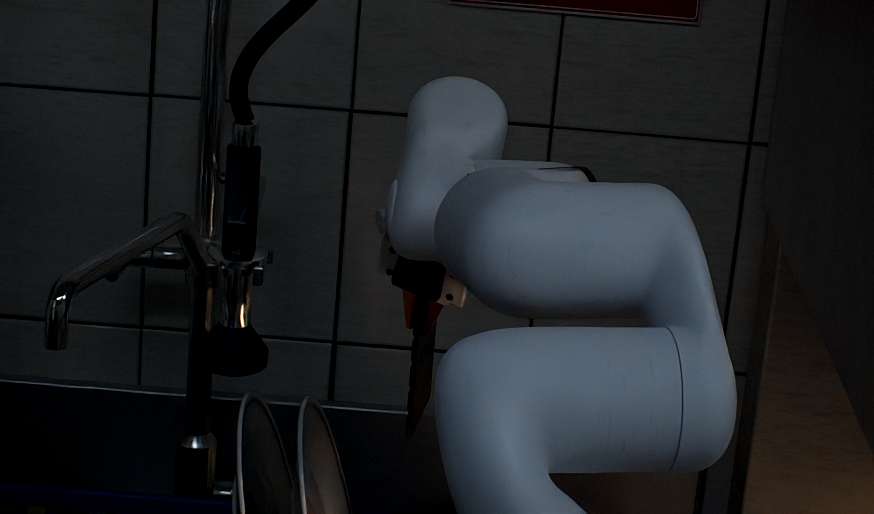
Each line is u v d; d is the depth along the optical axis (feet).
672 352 4.009
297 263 7.207
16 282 7.228
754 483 7.150
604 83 6.999
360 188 7.118
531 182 4.287
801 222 6.074
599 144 7.069
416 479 7.402
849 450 7.110
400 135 7.057
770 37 6.948
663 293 4.190
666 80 6.996
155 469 7.388
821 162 5.850
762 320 7.065
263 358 6.111
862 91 5.389
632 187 4.287
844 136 5.570
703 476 7.481
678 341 4.030
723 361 4.024
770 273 6.986
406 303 5.774
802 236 6.043
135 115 7.032
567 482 7.407
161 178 7.105
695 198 7.132
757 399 7.053
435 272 5.529
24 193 7.121
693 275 4.144
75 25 6.929
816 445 7.103
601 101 7.020
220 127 6.728
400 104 7.022
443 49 6.960
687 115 7.036
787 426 7.080
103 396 7.296
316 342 7.308
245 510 5.975
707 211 7.148
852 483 7.151
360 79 6.994
